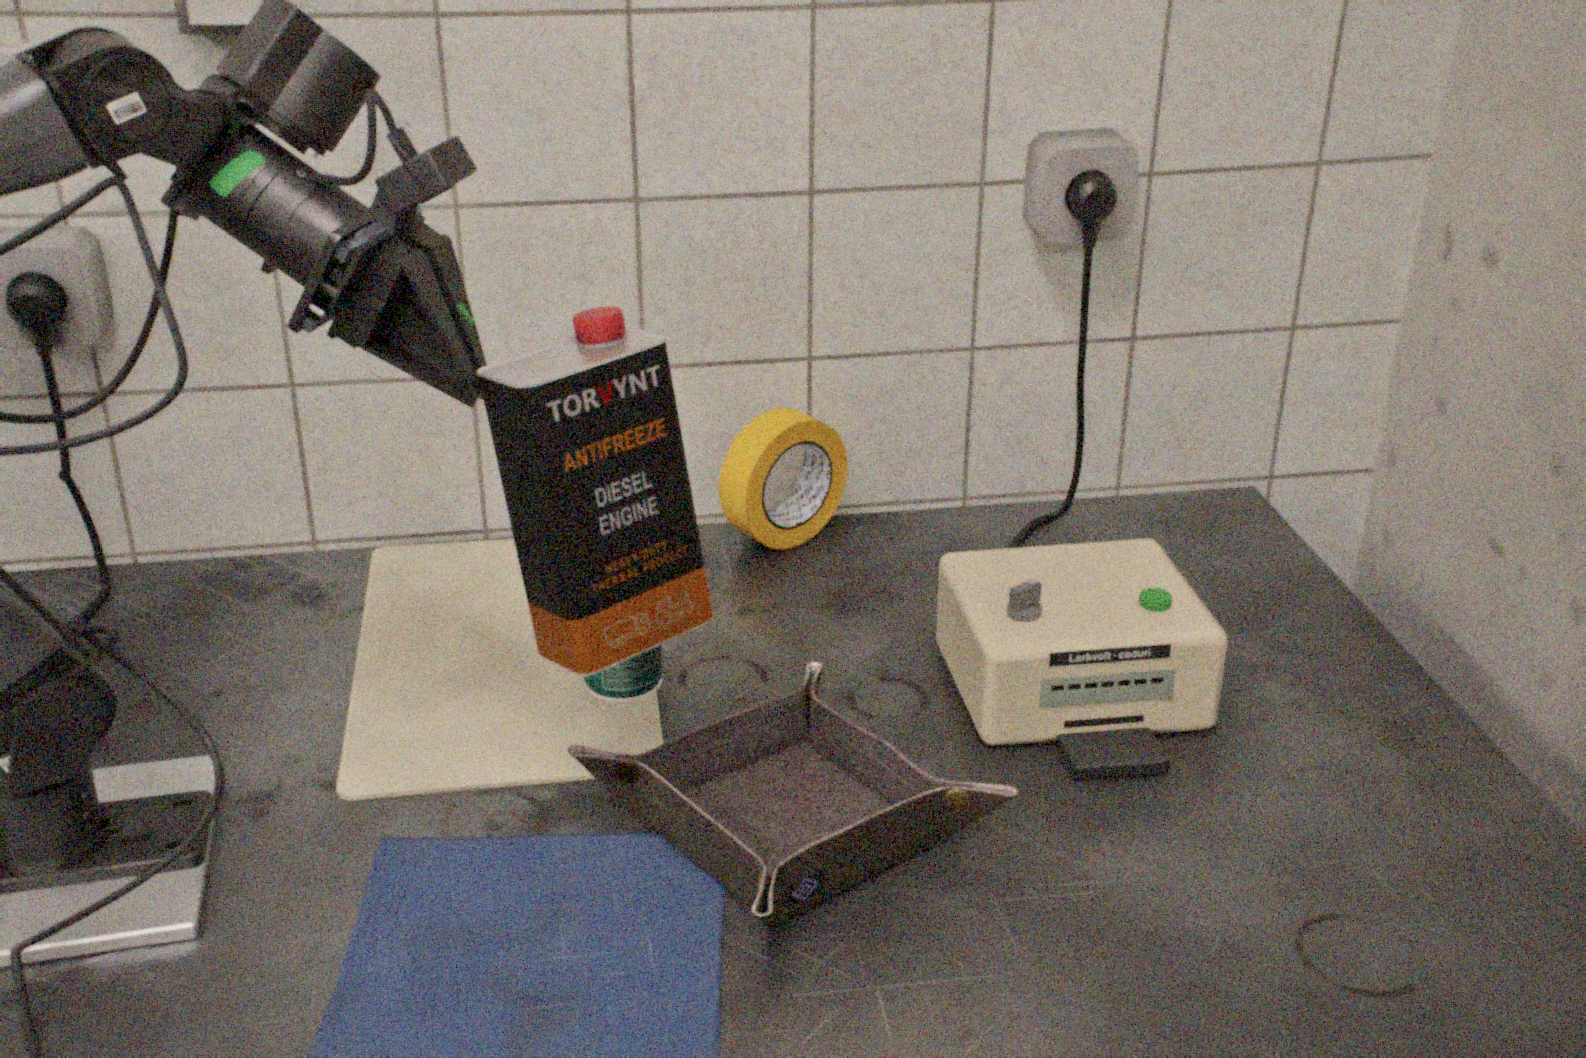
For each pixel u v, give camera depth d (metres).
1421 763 1.304
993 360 1.629
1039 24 1.499
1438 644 1.646
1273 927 1.142
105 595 1.511
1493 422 1.531
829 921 1.142
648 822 1.235
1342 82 1.563
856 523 1.643
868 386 1.622
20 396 1.511
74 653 1.139
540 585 1.124
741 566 1.568
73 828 1.162
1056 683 1.292
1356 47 1.551
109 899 1.113
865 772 1.264
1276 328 1.659
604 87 1.466
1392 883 1.183
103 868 1.163
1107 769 1.278
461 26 1.429
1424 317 1.632
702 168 1.508
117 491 1.560
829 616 1.489
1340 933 1.138
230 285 1.494
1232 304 1.641
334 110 1.074
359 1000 1.078
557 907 1.154
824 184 1.531
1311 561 1.577
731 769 1.281
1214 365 1.666
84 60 0.994
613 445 1.096
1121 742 1.302
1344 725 1.347
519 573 1.548
